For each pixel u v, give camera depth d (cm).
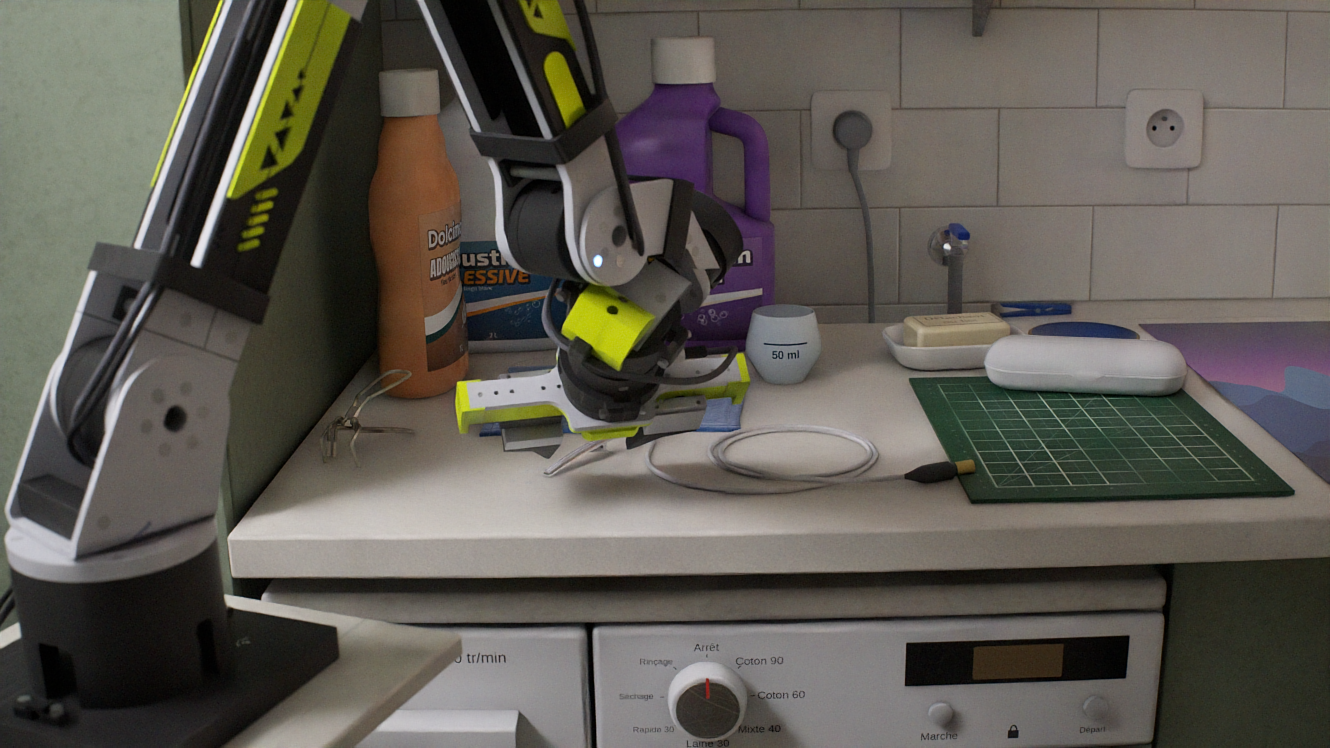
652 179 86.8
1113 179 151.7
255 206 65.5
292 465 109.2
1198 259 153.6
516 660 99.2
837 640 98.4
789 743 100.3
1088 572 99.0
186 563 64.1
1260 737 101.4
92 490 61.5
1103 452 106.1
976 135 151.0
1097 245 153.5
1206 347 134.8
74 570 61.6
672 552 95.0
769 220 139.7
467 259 137.1
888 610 98.0
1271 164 150.9
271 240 66.6
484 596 98.5
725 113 135.2
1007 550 94.5
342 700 67.4
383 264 123.0
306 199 119.6
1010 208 152.8
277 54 65.5
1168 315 148.2
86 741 60.4
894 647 98.4
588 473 106.1
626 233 83.6
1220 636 99.5
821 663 98.8
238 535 95.6
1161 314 148.7
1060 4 147.5
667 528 95.4
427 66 150.5
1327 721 101.1
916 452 108.8
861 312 155.9
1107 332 137.2
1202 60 148.4
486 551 95.2
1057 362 119.7
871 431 113.9
